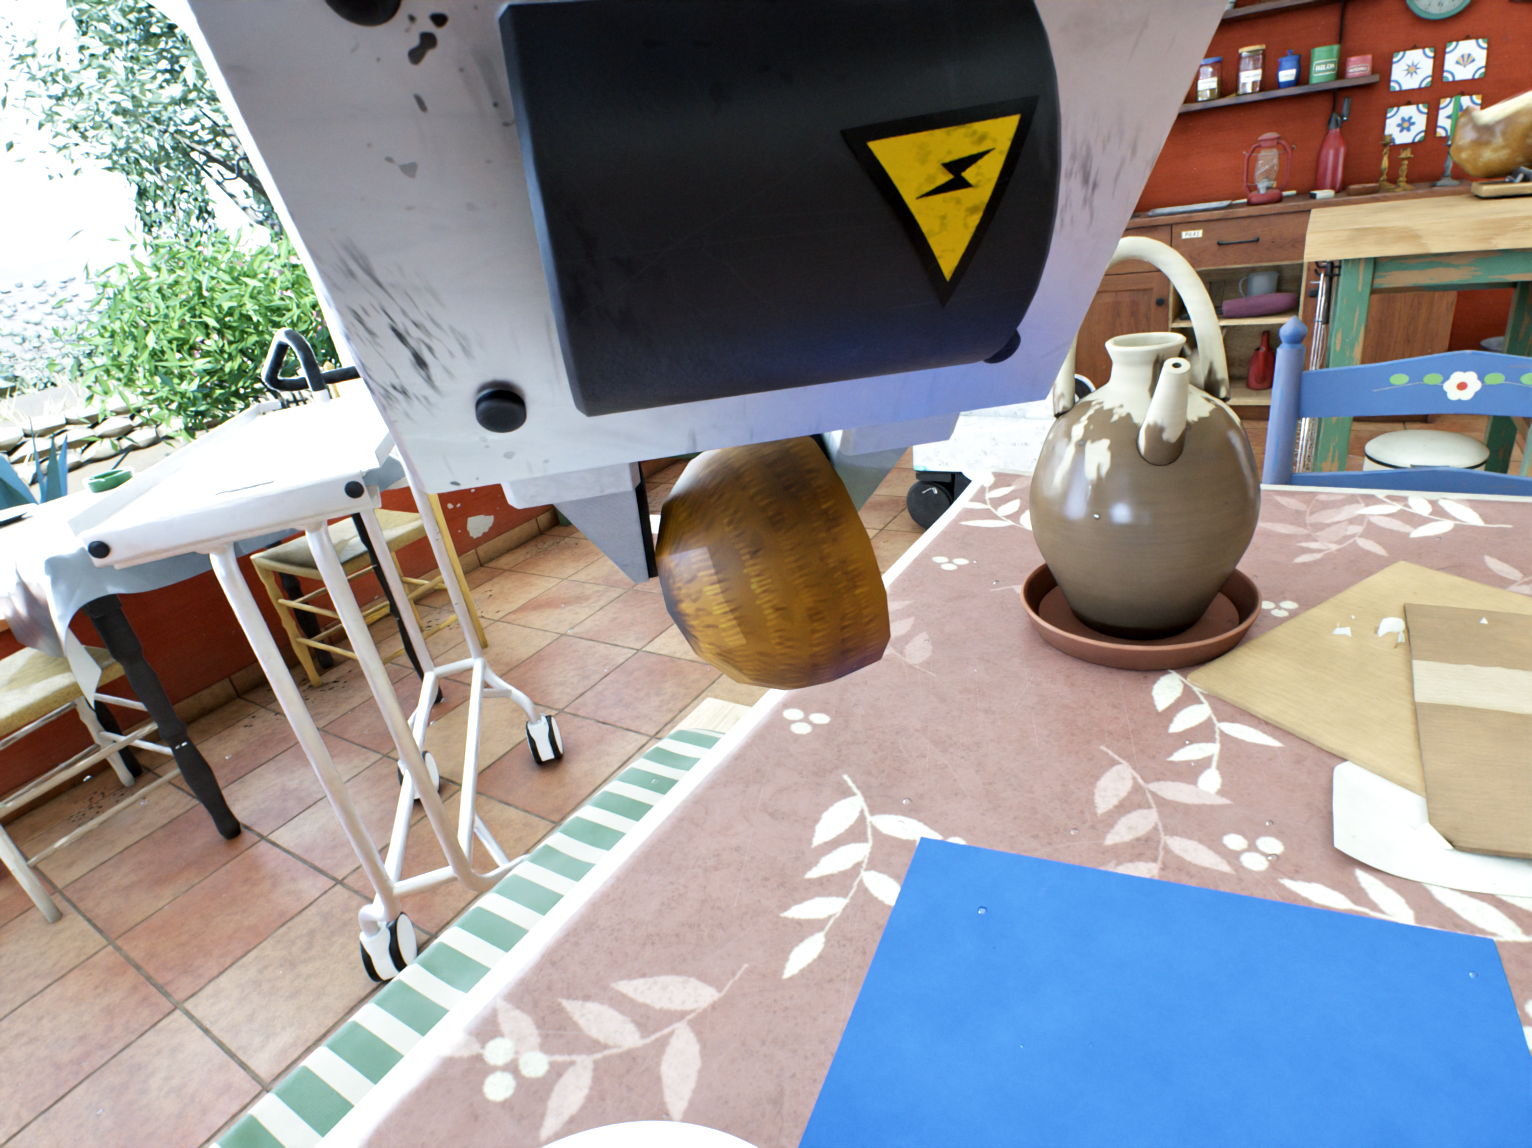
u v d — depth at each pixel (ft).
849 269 0.238
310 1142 2.074
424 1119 1.205
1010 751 1.809
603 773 6.064
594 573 9.659
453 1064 1.281
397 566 8.538
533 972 1.425
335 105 0.217
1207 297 1.959
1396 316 9.644
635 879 1.599
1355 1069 1.083
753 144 0.215
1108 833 1.546
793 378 0.279
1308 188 10.620
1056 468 1.978
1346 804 1.496
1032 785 1.699
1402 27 9.410
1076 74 0.264
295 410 4.905
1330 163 9.977
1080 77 0.265
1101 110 0.278
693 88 0.210
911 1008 1.277
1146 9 0.251
